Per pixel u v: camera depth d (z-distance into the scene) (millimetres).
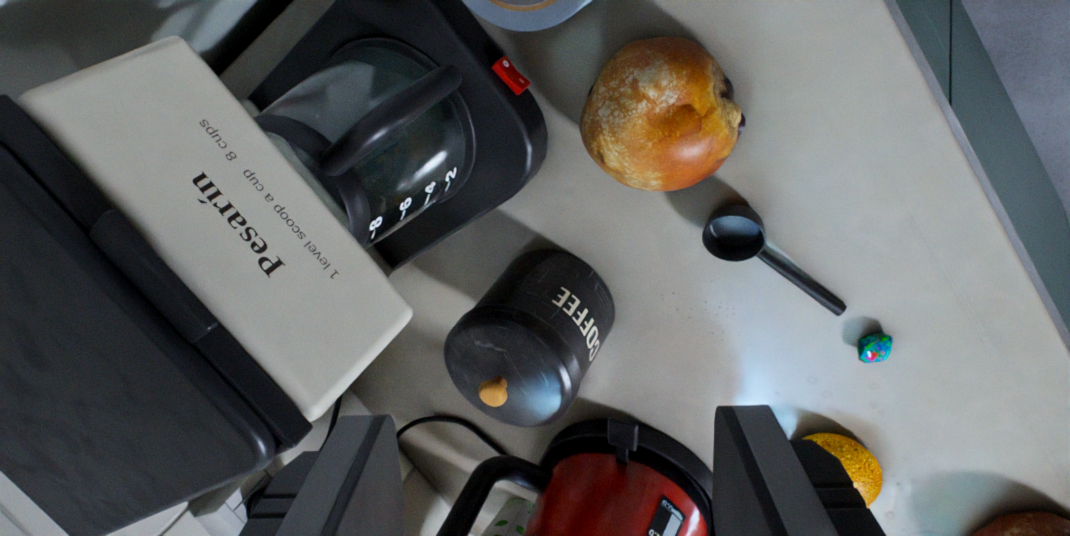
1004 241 472
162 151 342
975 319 506
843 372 570
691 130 462
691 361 624
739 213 513
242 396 327
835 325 552
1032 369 509
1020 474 555
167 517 661
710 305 587
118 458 388
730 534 102
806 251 530
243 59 648
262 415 329
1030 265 497
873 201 492
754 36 468
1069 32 1156
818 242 523
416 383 788
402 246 633
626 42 503
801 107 479
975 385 532
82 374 353
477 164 556
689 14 477
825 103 472
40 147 305
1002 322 500
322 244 383
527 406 569
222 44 650
